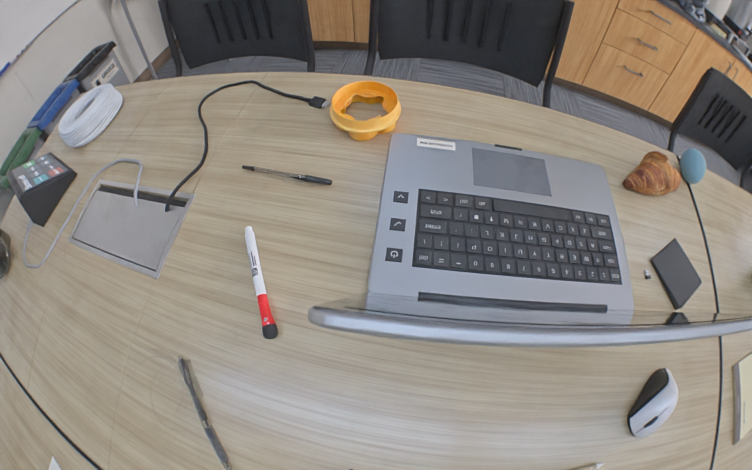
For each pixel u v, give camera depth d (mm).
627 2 957
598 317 144
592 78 1452
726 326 81
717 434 196
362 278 329
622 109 1596
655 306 300
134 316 303
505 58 686
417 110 446
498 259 322
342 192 378
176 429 246
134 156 425
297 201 373
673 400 209
